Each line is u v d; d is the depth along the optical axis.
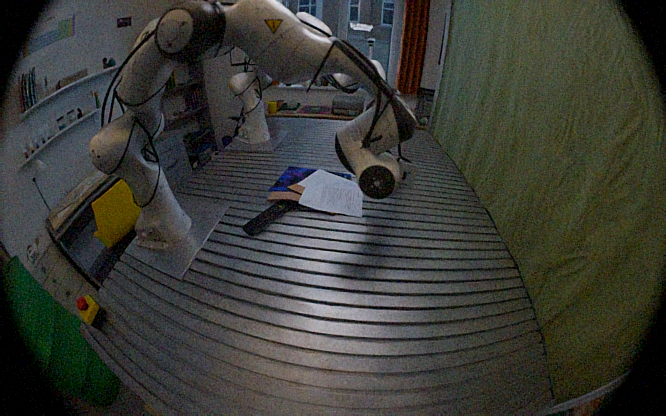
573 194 0.280
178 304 0.355
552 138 0.346
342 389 0.264
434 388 0.255
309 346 0.332
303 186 0.737
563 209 0.313
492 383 0.222
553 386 0.134
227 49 0.298
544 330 0.270
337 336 0.361
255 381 0.260
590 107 0.190
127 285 0.346
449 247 0.543
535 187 0.424
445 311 0.386
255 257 0.497
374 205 0.689
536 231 0.410
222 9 0.187
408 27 1.436
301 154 0.973
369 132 0.354
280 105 1.790
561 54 0.232
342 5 1.506
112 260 1.075
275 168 0.859
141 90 0.244
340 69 0.298
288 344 0.332
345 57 0.285
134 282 0.367
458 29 0.815
